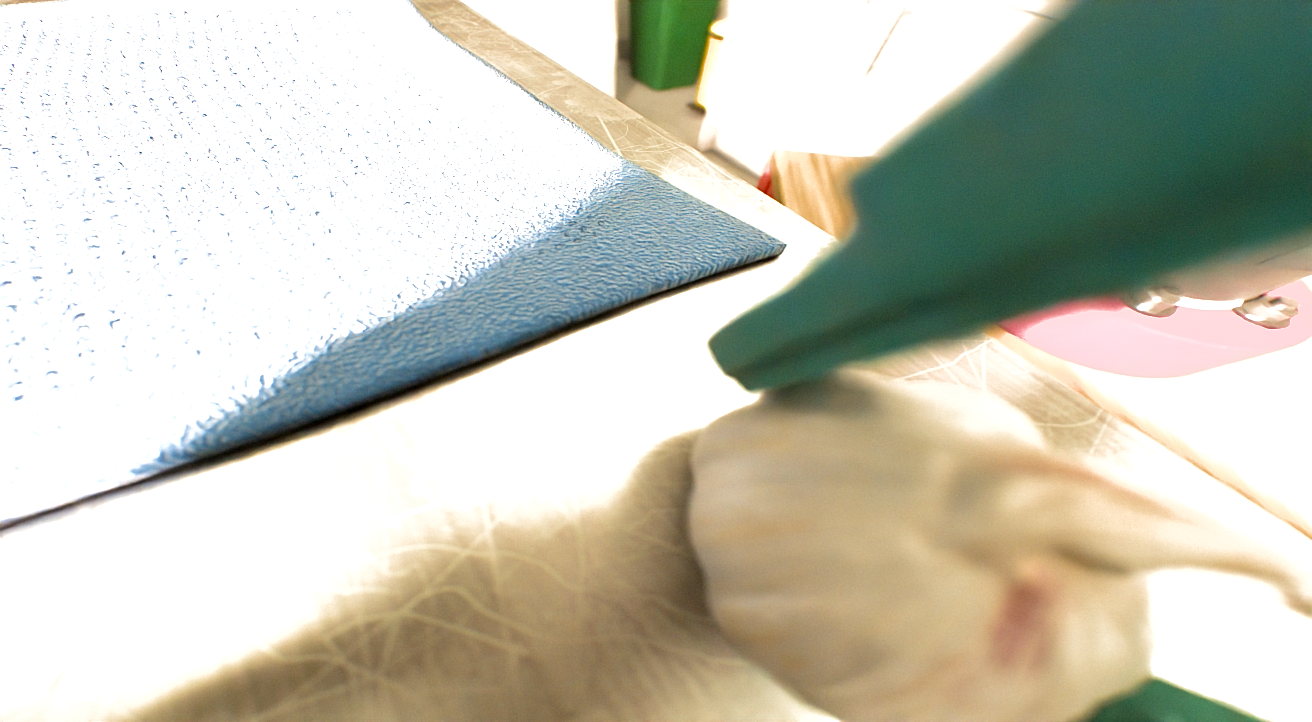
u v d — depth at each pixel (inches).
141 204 4.18
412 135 5.29
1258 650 2.65
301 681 2.24
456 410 3.24
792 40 46.85
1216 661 2.60
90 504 2.68
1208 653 2.62
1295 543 3.08
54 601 2.37
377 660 2.32
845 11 41.29
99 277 3.60
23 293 3.44
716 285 4.27
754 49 50.96
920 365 3.83
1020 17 32.44
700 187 5.30
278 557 2.58
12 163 4.42
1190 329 8.54
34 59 5.77
